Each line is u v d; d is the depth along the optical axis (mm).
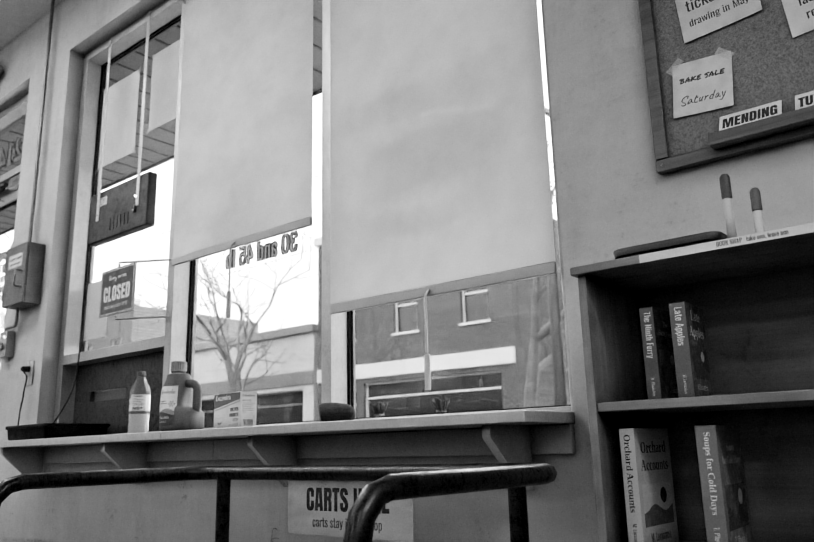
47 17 4104
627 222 1733
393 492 1042
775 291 1495
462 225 2105
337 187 2461
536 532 1750
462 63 2204
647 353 1403
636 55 1790
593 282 1498
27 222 3828
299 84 2678
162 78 3507
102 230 3458
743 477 1386
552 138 1990
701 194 1634
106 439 2596
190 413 2468
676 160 1658
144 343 3084
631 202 1735
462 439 1902
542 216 1943
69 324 3555
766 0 1600
